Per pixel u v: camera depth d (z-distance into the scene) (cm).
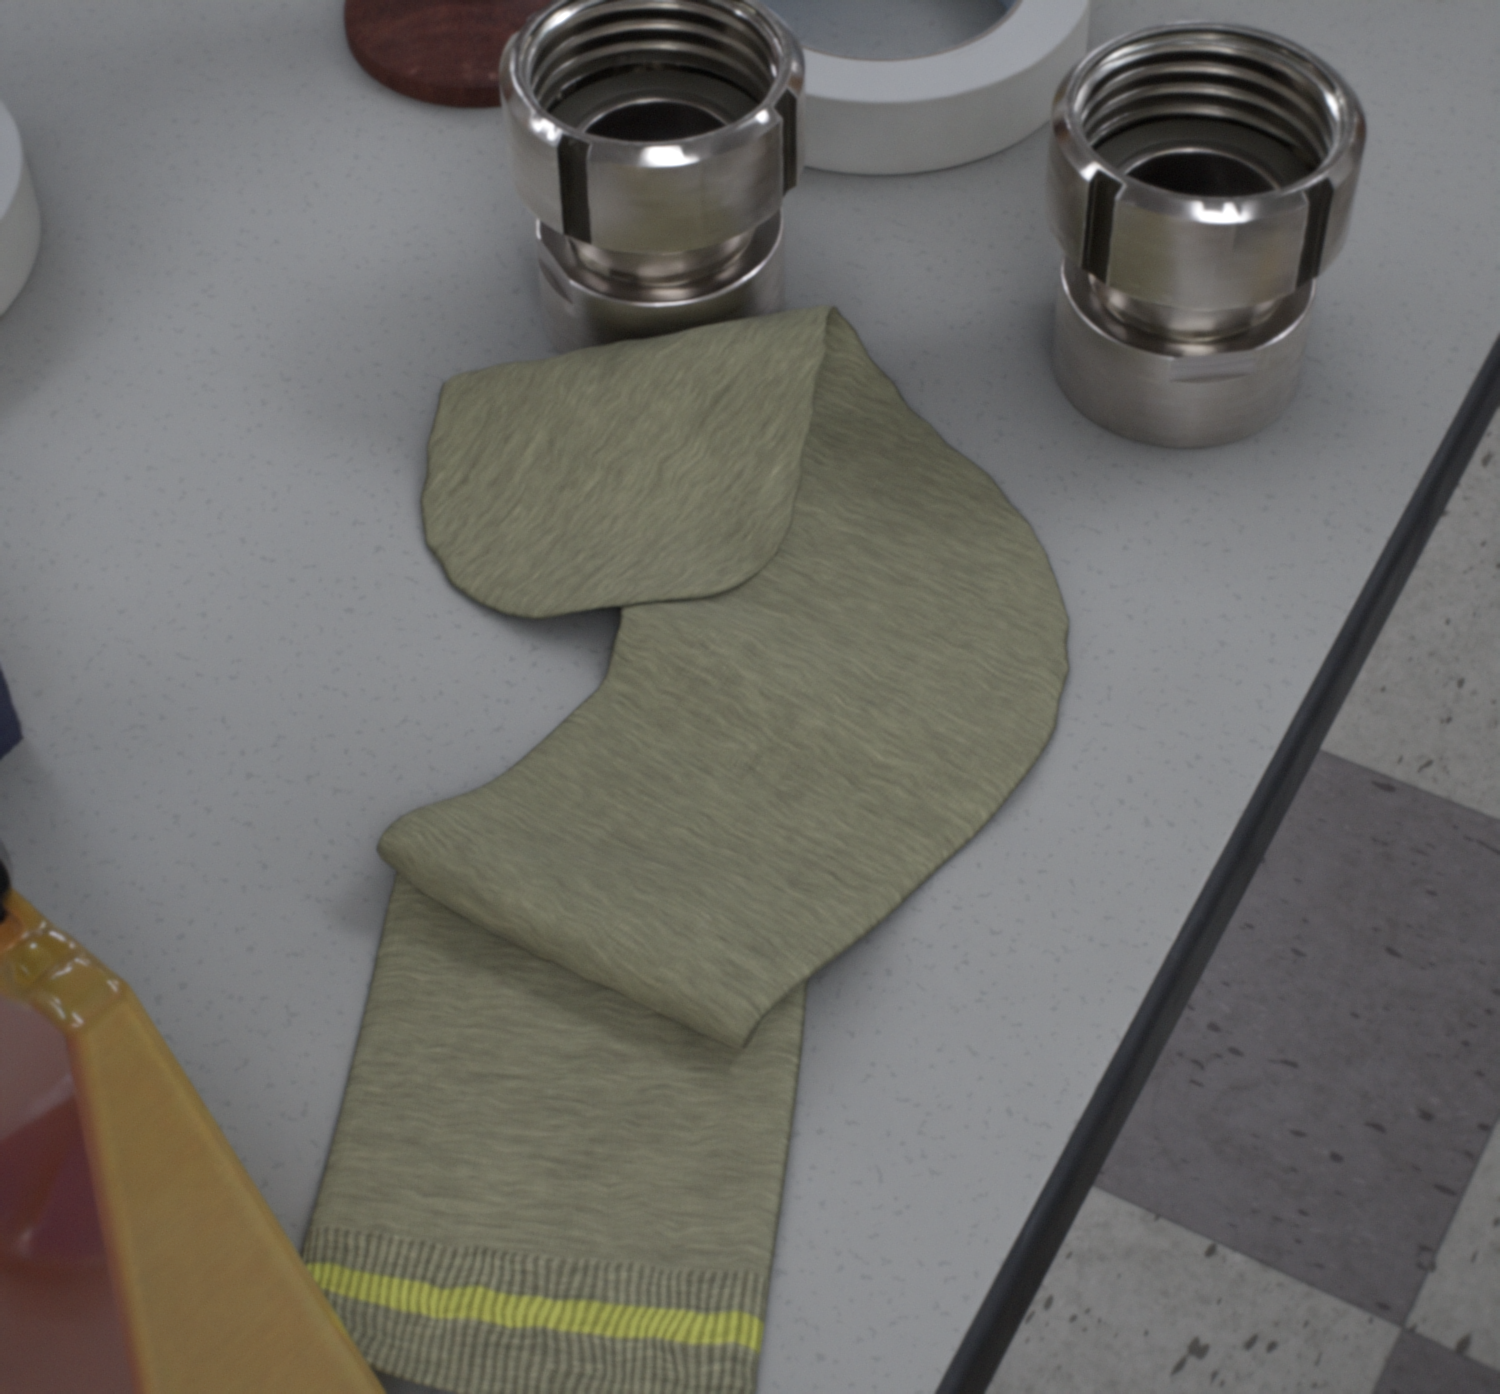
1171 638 65.9
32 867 62.2
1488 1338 136.4
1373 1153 142.9
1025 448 69.9
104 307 73.5
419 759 63.9
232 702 65.1
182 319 73.2
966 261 74.2
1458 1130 143.7
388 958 60.2
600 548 67.3
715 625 64.9
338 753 64.1
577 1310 54.9
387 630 66.4
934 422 70.5
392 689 65.2
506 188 76.3
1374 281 73.5
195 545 68.2
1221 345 67.9
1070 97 66.2
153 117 78.4
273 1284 48.1
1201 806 62.8
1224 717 64.4
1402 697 161.7
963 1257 55.8
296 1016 59.6
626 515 68.0
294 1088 58.5
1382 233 74.7
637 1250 55.7
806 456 69.5
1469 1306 137.5
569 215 67.5
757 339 68.9
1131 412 69.3
